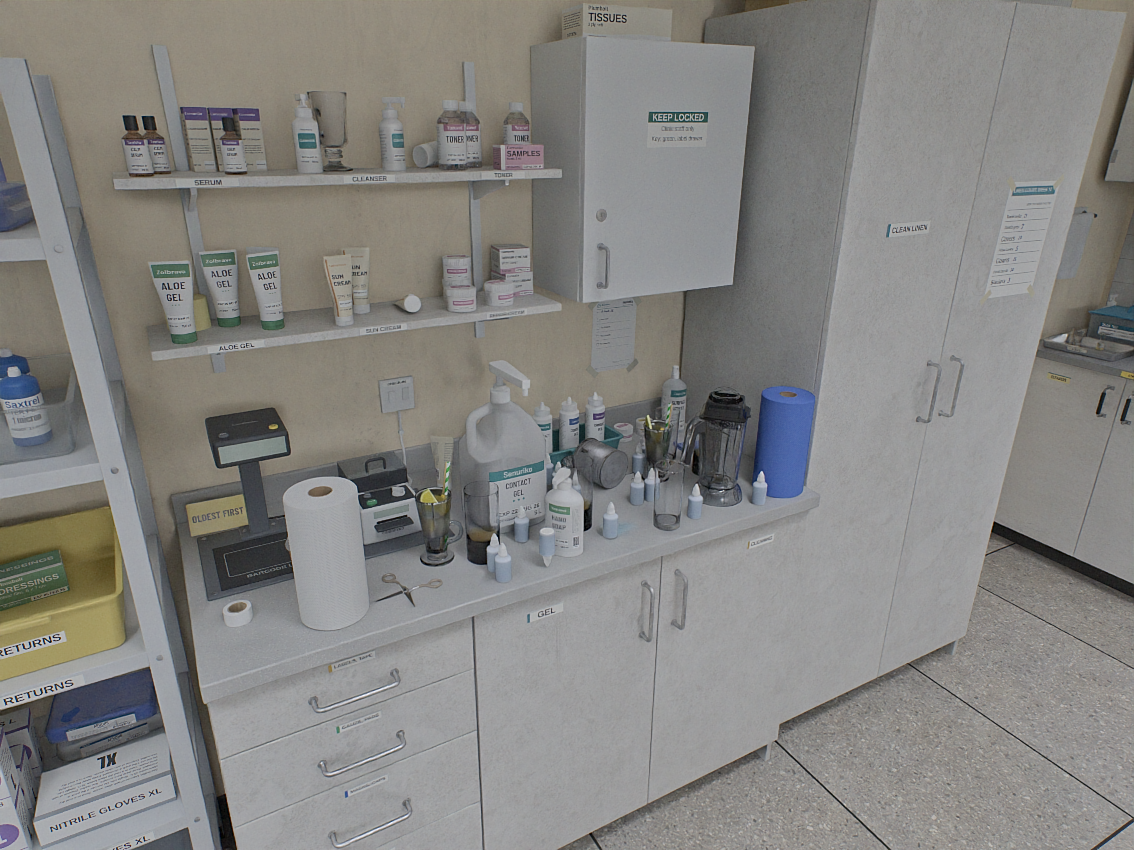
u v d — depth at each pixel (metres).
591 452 1.920
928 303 1.903
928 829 2.004
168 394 1.617
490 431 1.627
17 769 1.389
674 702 1.871
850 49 1.573
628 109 1.640
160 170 1.368
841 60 1.596
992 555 3.264
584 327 2.081
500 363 1.596
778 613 1.963
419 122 1.684
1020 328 2.141
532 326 1.999
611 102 1.614
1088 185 3.030
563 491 1.529
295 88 1.544
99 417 1.132
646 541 1.631
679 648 1.811
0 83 0.957
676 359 2.284
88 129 1.404
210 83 1.471
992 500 2.388
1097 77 1.926
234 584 1.464
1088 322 3.384
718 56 1.707
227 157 1.372
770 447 1.786
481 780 1.631
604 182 1.670
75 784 1.422
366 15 1.564
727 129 1.784
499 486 1.603
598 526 1.691
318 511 1.252
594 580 1.597
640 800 1.935
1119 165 2.946
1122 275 3.269
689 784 2.127
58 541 1.516
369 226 1.705
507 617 1.512
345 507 1.279
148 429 1.621
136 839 1.397
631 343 2.177
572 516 1.531
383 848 1.553
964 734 2.312
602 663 1.695
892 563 2.227
